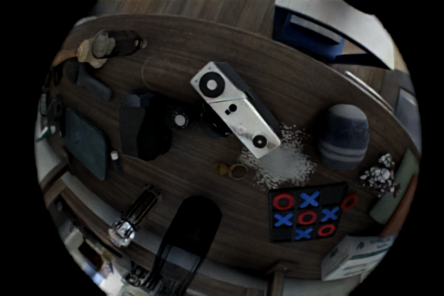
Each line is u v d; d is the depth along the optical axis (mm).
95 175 362
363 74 867
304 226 307
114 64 268
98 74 282
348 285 363
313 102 232
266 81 236
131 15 227
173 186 338
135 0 936
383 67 353
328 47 754
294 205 292
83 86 301
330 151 200
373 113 213
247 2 865
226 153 288
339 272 267
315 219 297
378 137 223
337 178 265
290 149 264
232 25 945
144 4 950
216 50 233
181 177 325
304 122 245
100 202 446
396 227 203
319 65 211
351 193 265
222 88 182
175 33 232
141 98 238
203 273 390
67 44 267
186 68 250
